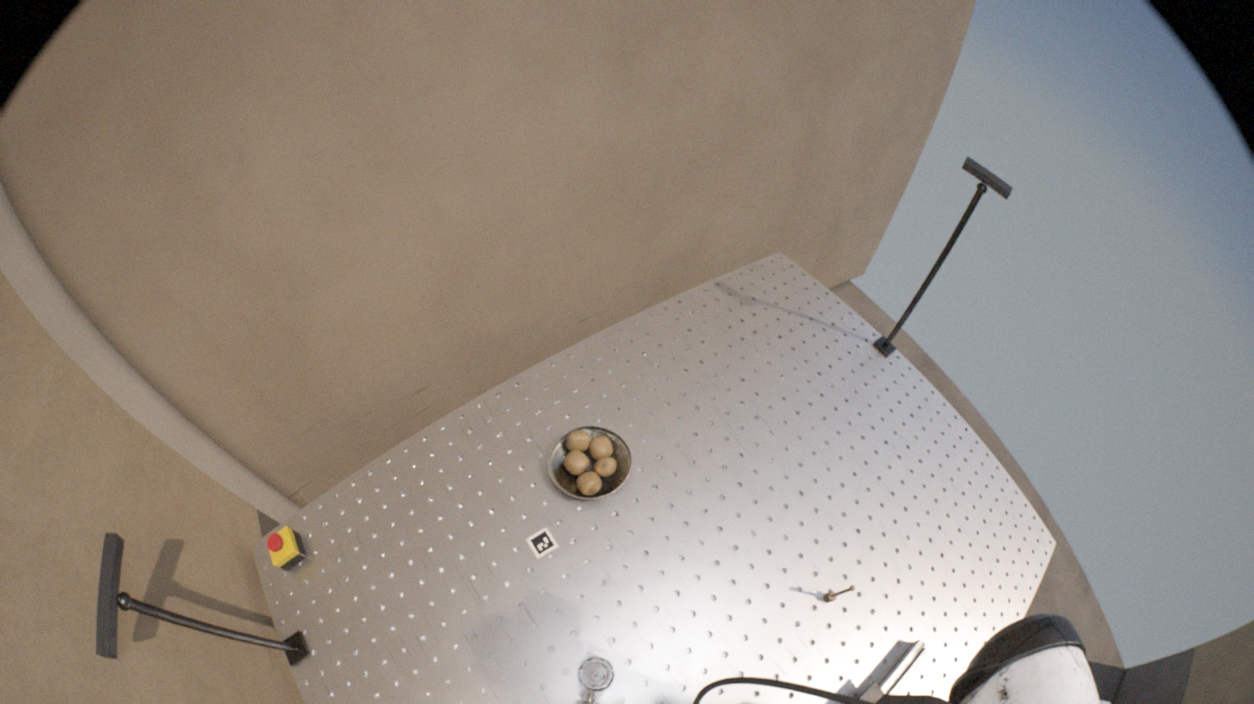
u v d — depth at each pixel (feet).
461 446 3.116
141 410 1.845
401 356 3.623
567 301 4.302
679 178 3.634
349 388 3.510
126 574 1.296
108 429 1.436
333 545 2.749
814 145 3.975
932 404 3.406
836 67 2.973
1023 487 5.632
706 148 3.439
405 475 3.005
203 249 1.726
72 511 0.983
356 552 2.736
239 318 2.291
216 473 2.705
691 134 3.221
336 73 1.449
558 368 3.438
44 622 0.578
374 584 2.644
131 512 1.505
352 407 3.701
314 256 2.375
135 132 0.782
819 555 2.789
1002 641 0.715
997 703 0.622
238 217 1.762
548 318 4.354
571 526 2.866
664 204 3.843
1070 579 4.830
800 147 3.921
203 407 2.538
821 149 4.080
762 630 2.572
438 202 2.655
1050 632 0.618
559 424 3.207
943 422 3.321
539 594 2.664
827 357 3.578
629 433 3.182
